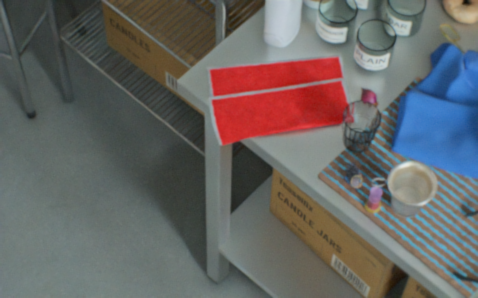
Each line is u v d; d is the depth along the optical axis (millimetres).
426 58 1983
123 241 2770
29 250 2750
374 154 1869
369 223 1803
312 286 2477
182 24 2485
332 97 1927
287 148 1876
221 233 2473
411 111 1900
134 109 2980
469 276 1752
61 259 2739
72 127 2945
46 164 2883
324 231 2399
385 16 1988
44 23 3128
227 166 2237
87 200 2829
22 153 2898
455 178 1848
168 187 2856
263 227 2553
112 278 2716
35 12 3148
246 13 2506
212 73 1951
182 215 2814
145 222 2800
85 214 2808
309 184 1840
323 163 1862
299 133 1892
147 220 2803
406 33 1986
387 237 1791
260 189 2606
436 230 1795
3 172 2866
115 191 2845
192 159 2902
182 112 2979
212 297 2696
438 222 1803
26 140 2920
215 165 2209
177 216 2812
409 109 1899
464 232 1794
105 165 2886
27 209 2811
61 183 2854
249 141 1893
